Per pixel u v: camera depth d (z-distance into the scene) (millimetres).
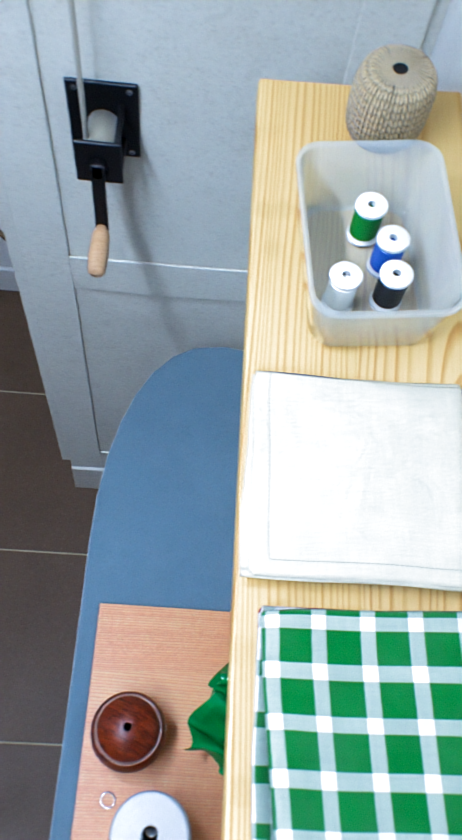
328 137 860
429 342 767
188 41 1034
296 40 1025
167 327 1589
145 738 1136
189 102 1113
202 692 1251
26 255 1409
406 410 720
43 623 2156
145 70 1074
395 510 683
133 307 1536
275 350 755
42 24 1027
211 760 1214
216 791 1198
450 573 663
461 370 757
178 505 1370
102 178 1113
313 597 665
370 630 614
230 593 1315
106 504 1364
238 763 613
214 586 1318
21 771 2016
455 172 849
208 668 1265
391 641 611
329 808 565
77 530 2260
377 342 764
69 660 2122
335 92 884
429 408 720
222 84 1085
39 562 2220
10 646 2129
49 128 1168
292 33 1017
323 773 573
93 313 1561
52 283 1474
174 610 1297
